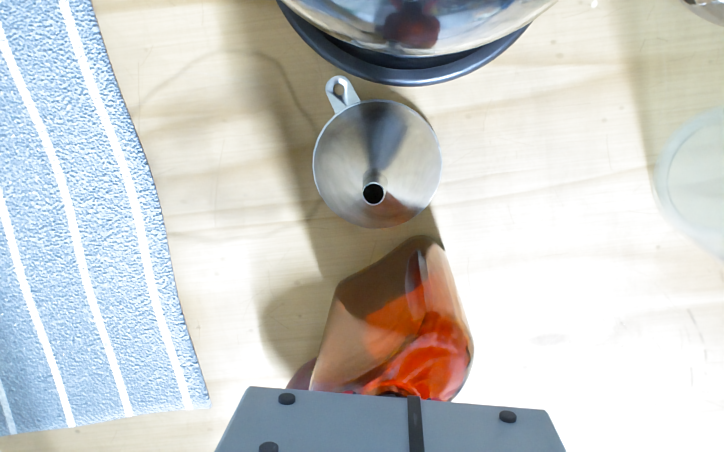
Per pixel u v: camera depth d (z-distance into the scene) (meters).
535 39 0.407
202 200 0.444
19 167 0.438
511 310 0.458
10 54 0.416
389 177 0.373
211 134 0.431
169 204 0.445
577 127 0.421
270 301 0.463
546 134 0.423
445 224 0.442
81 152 0.433
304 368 0.441
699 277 0.447
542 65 0.411
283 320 0.467
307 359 0.475
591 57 0.409
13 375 0.482
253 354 0.475
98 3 0.410
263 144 0.431
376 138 0.388
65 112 0.425
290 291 0.460
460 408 0.215
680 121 0.418
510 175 0.431
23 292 0.463
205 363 0.479
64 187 0.441
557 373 0.471
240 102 0.424
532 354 0.467
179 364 0.474
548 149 0.426
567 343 0.464
